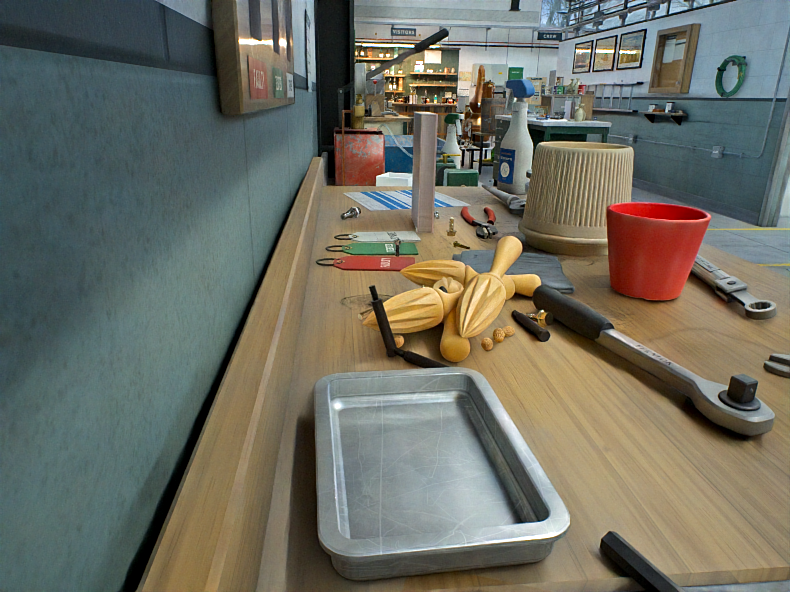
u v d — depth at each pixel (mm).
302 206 764
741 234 5010
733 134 5671
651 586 253
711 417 388
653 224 598
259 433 270
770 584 265
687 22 6390
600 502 317
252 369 311
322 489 285
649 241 607
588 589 264
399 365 473
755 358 498
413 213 1005
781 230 5196
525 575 267
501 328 553
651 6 7188
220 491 216
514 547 265
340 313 583
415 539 254
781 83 5048
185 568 180
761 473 344
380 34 13990
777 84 5061
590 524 300
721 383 453
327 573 266
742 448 369
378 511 300
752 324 575
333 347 505
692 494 325
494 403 369
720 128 5863
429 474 330
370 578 260
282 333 382
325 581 262
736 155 5599
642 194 7038
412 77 14373
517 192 1311
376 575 258
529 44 14398
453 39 14188
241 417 265
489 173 8716
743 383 378
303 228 645
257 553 259
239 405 275
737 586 264
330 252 808
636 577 260
